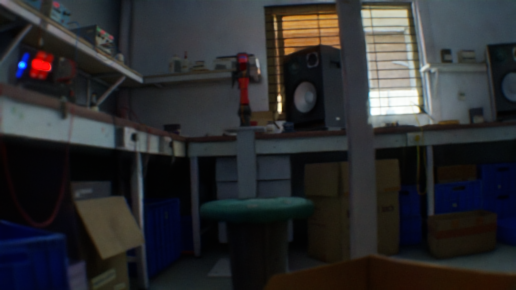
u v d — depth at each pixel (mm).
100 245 1428
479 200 2545
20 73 1300
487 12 3391
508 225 2445
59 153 1431
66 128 1246
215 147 2709
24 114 1008
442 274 955
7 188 1492
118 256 1720
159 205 2349
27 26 1769
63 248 1015
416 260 2190
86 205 1493
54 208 1441
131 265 2129
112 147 1601
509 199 2541
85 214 1451
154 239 2233
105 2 3367
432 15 3451
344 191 2254
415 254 2348
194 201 2709
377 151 3401
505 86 2714
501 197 2881
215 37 3644
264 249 1379
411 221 2652
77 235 1421
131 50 3722
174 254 2574
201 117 3589
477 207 2542
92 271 1488
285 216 1309
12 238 1146
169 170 3576
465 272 883
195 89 3618
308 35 3612
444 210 2571
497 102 2732
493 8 3386
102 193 1743
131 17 3750
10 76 1326
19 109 983
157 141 2163
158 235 2306
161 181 3575
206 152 2713
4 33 1861
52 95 1460
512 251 1910
